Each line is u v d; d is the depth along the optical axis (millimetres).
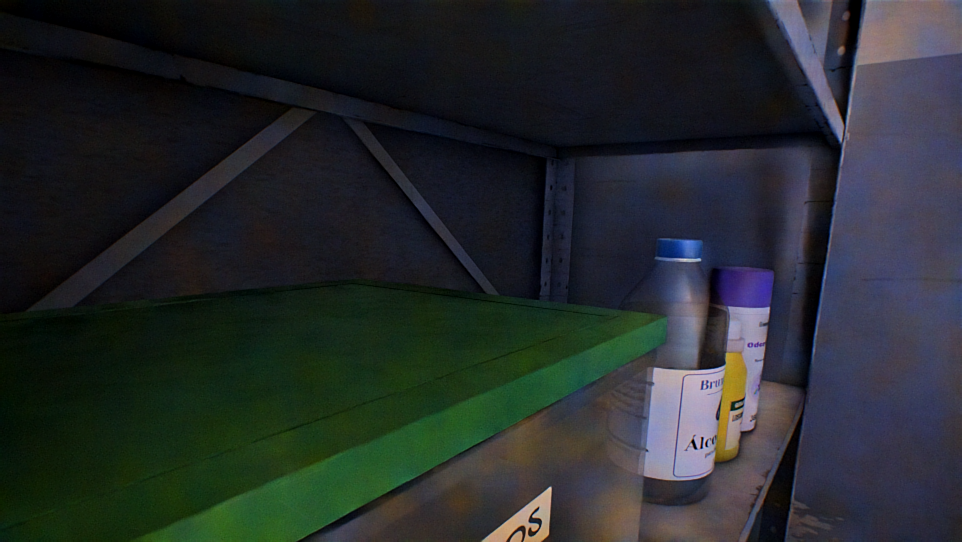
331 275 582
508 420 198
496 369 211
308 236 552
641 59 400
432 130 652
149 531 100
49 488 114
